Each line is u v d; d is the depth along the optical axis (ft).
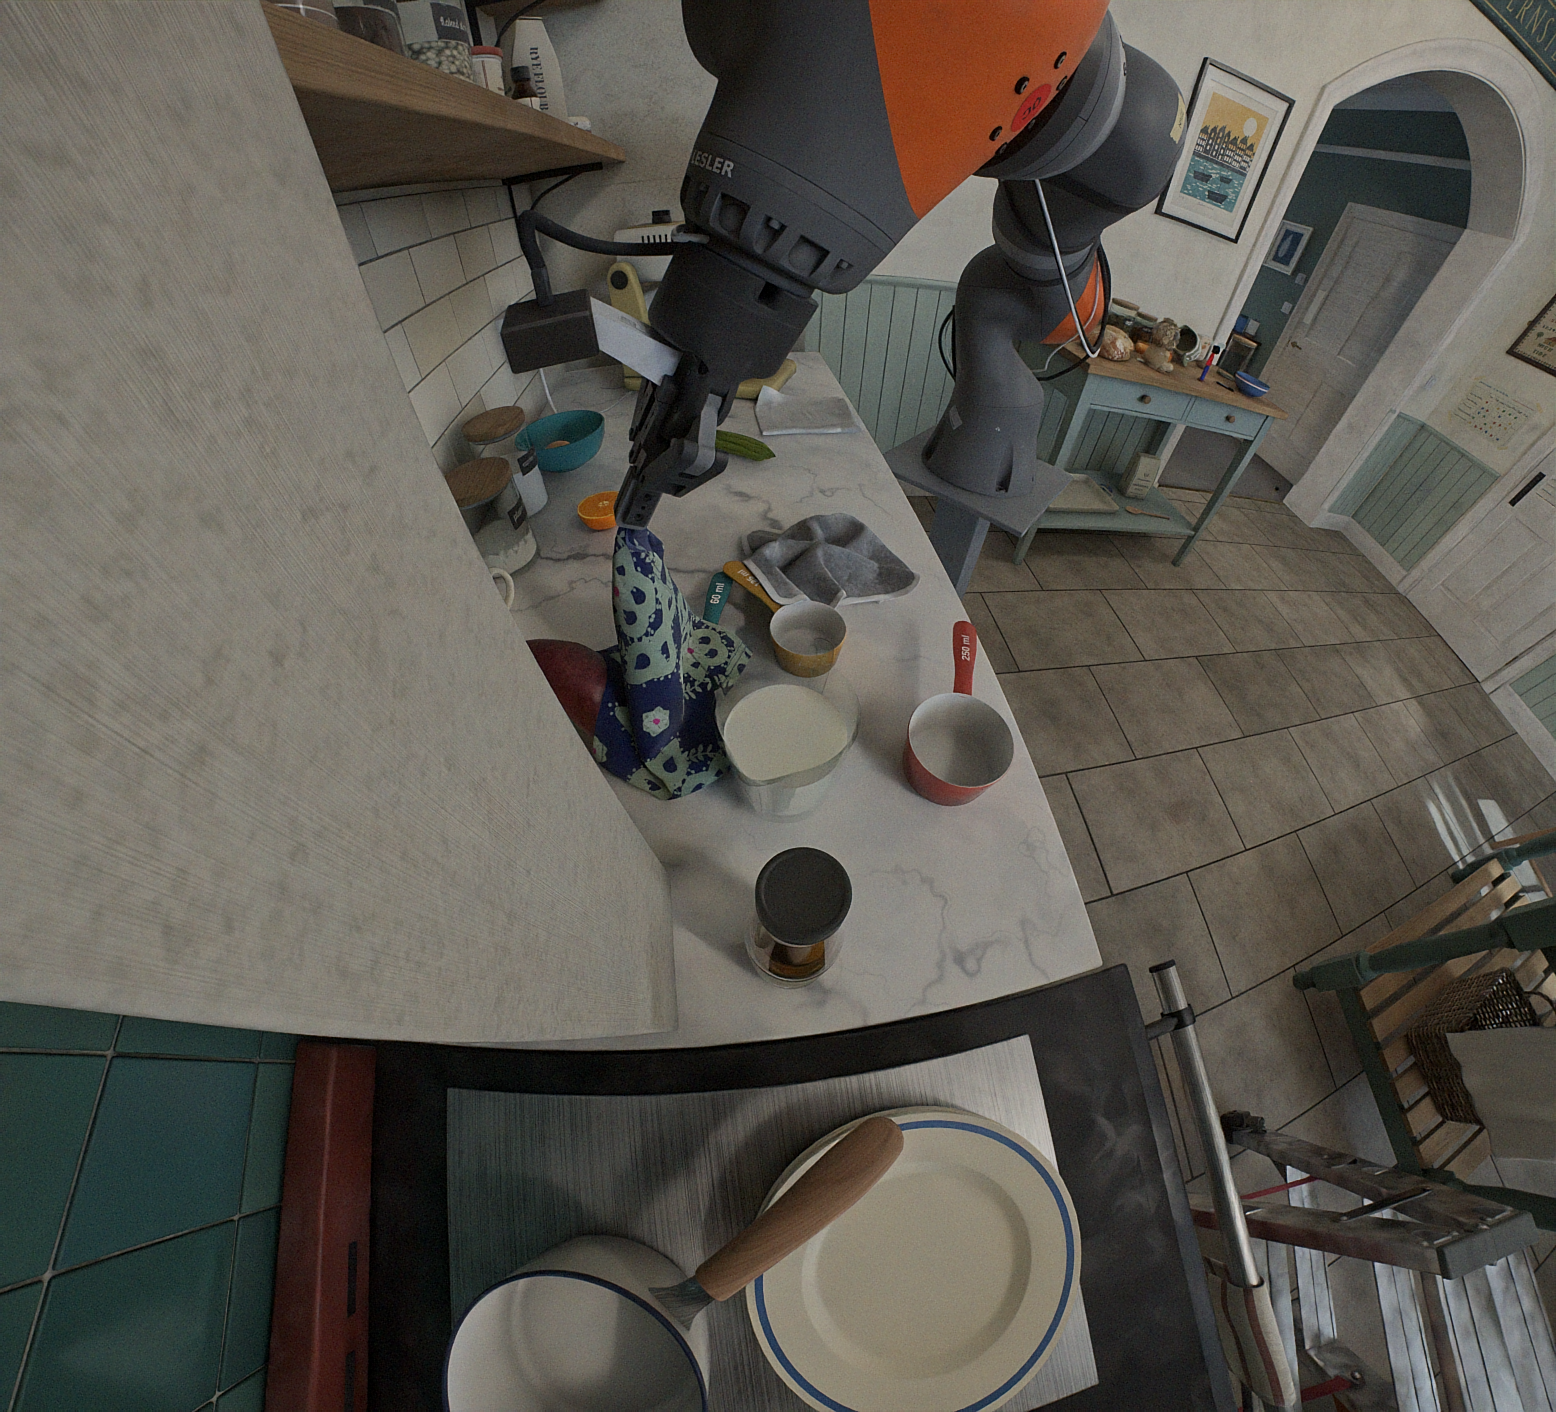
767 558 1.733
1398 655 6.031
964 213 4.212
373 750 0.250
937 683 1.640
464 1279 0.630
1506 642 5.143
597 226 2.605
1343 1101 2.561
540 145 1.073
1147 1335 0.551
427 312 1.505
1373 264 5.752
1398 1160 1.910
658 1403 0.511
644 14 1.550
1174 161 0.830
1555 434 3.707
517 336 0.580
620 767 1.365
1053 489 2.983
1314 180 6.066
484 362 2.063
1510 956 2.466
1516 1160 1.803
